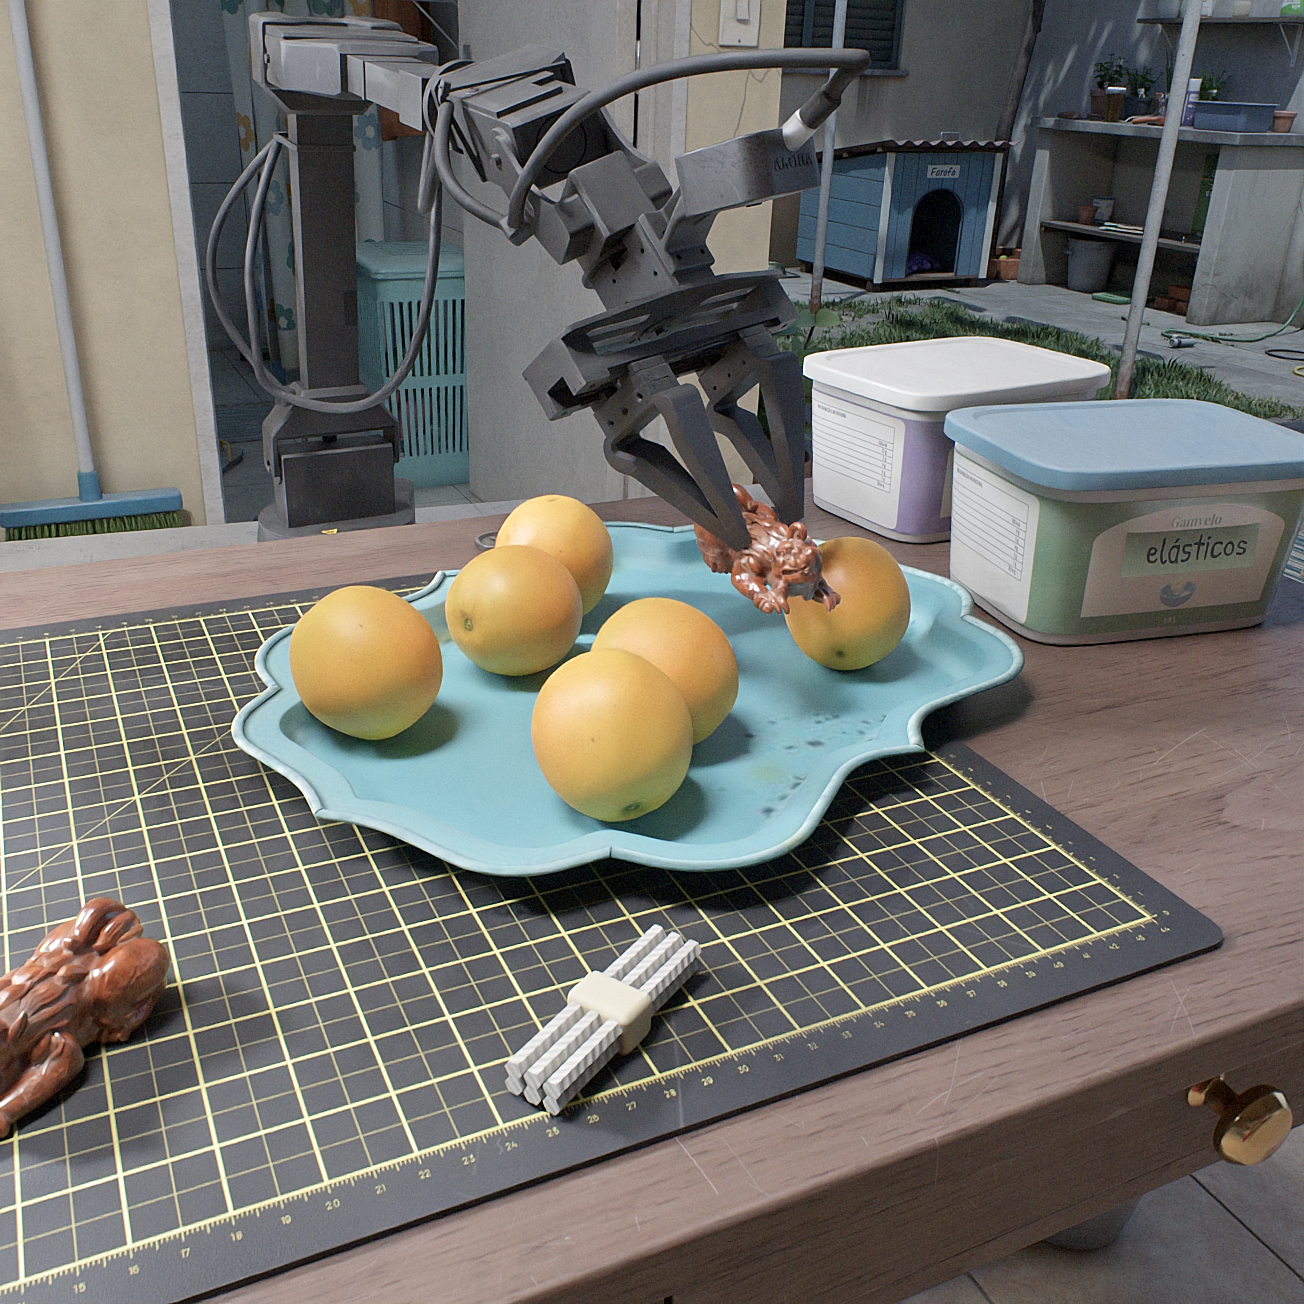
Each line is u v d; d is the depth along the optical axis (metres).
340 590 0.560
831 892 0.484
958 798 0.550
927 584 0.724
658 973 0.416
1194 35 3.927
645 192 0.577
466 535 0.835
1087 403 0.782
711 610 0.726
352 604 0.549
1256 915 0.485
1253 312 6.185
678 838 0.513
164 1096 0.379
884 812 0.538
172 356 2.049
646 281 0.580
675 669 0.543
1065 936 0.465
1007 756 0.591
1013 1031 0.422
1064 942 0.461
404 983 0.429
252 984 0.426
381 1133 0.369
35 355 1.963
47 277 1.929
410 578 0.757
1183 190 6.614
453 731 0.586
